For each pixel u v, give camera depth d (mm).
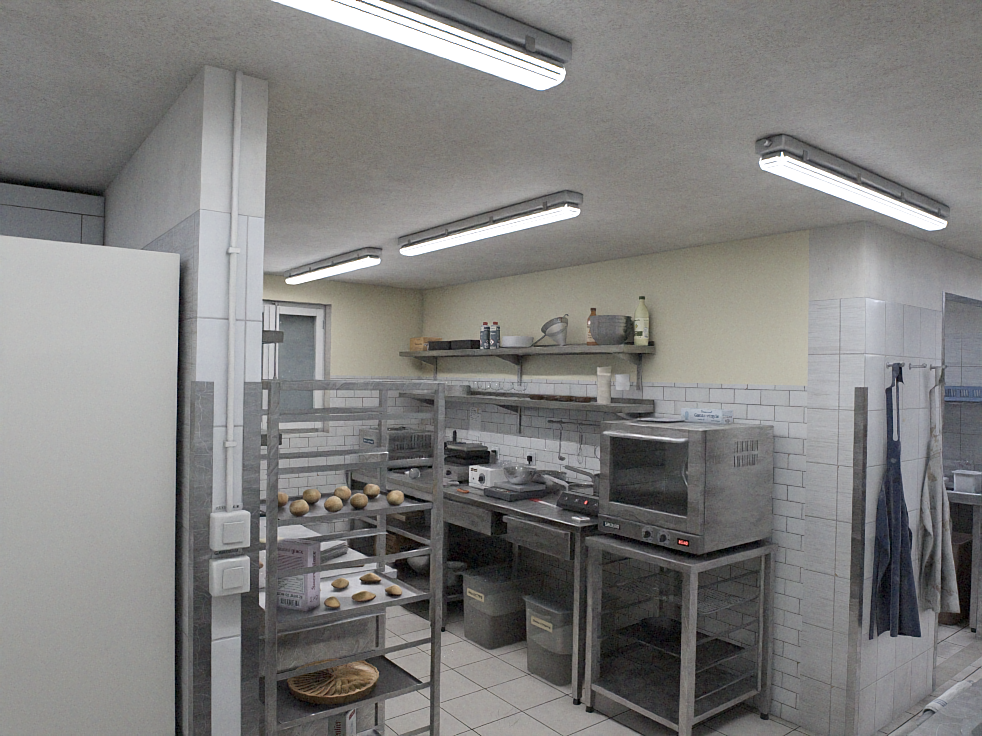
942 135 1940
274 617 1834
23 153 2245
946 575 3387
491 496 4125
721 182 2489
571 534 3454
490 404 5147
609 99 1760
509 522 3768
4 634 1427
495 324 4855
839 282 3108
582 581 3424
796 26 1362
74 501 1509
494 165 2344
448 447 4846
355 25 1223
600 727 3195
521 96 1753
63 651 1495
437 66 1587
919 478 3398
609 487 3351
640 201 2789
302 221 3267
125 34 1436
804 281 3241
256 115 1659
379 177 2510
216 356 1608
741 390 3499
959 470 4630
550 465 4619
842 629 3065
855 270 3052
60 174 2495
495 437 5093
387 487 4960
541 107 1824
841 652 3065
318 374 5420
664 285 3895
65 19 1369
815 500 3180
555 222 3206
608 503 3350
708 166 2303
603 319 3911
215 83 1599
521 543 3738
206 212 1591
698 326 3711
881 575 3070
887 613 3158
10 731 1432
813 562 3181
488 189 2652
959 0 1239
